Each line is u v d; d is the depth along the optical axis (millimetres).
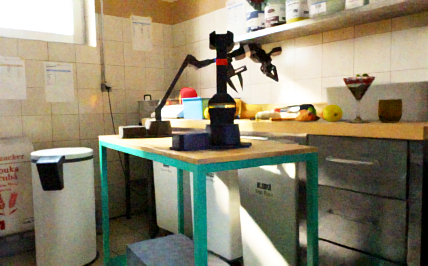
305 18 2087
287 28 2071
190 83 3282
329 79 2187
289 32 2171
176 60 3433
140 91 3264
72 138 2913
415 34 1806
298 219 1606
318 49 2233
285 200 1634
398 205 1244
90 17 3042
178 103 2882
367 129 1284
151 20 3304
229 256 1981
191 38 3228
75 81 2908
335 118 1480
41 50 2745
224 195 1965
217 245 2054
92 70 2988
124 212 3225
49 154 2090
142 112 2904
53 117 2818
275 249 1711
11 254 2402
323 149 1455
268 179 1702
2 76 2593
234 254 1989
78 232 2164
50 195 2098
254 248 1821
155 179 2537
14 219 2474
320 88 2237
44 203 2109
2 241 2366
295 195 1592
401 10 1725
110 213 3144
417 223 1199
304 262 1563
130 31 3181
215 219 2046
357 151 1345
